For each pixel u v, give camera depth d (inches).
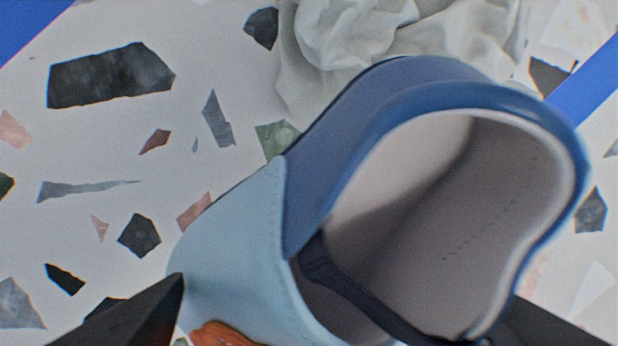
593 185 12.78
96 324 4.05
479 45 10.89
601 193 12.82
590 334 3.73
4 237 11.49
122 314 4.24
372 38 11.31
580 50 12.47
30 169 11.43
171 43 11.51
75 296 11.75
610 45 12.52
